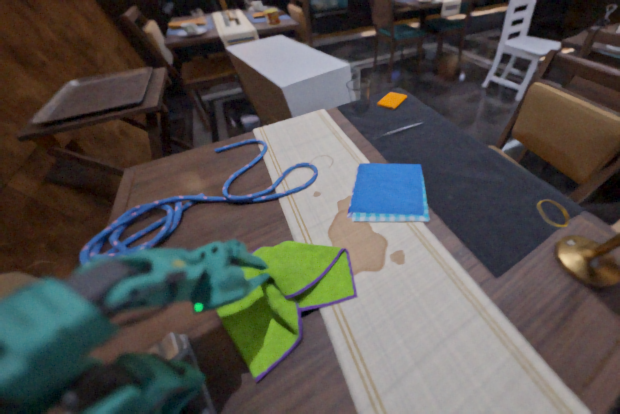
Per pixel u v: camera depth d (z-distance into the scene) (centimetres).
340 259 39.4
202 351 31.0
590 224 43.4
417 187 50.2
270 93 106.3
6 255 68.1
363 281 36.9
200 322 33.5
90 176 108.2
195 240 43.0
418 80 271.5
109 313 15.0
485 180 51.9
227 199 48.7
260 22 172.7
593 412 26.2
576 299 34.4
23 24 110.1
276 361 29.7
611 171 68.2
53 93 109.0
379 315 33.5
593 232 42.2
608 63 96.1
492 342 30.9
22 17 111.3
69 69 125.7
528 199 47.6
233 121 215.9
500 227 43.1
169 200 46.7
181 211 46.4
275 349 30.6
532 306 33.9
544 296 34.8
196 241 42.9
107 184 115.7
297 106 96.5
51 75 112.5
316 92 99.0
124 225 44.8
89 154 113.3
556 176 155.5
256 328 32.3
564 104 72.1
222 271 22.1
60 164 96.7
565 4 289.9
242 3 322.4
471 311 33.5
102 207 106.9
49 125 77.6
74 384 16.4
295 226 44.5
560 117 74.6
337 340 31.4
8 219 72.3
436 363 29.5
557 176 155.5
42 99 102.1
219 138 196.8
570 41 122.3
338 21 400.3
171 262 19.2
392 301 34.8
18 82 95.0
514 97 236.0
